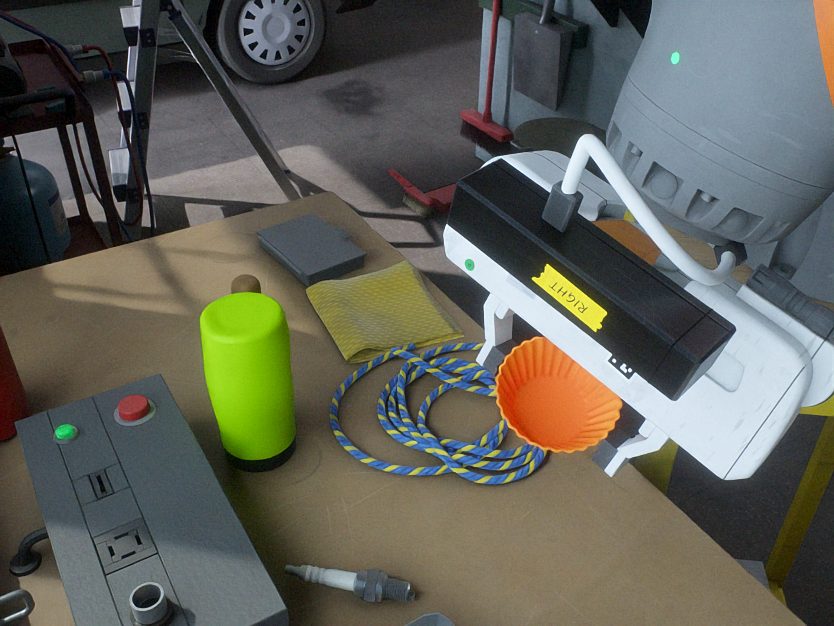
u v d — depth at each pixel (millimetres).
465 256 450
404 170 3202
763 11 296
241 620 481
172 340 793
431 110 3686
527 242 332
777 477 1935
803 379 357
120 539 527
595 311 322
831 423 1304
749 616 558
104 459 582
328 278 876
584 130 2489
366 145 3381
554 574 583
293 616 553
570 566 589
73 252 2478
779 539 1489
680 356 303
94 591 496
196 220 2868
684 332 307
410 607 560
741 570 588
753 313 370
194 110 3650
